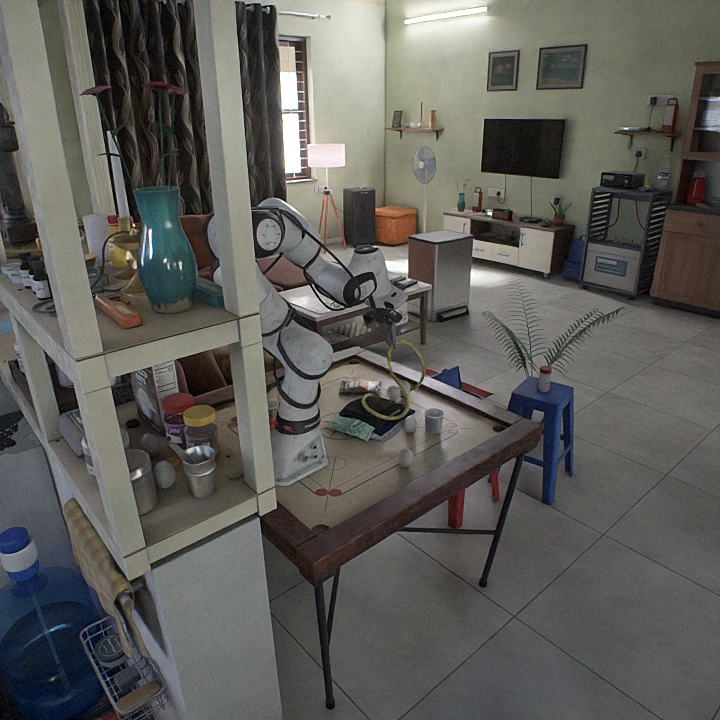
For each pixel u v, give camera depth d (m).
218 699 1.173
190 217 3.962
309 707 1.572
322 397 1.935
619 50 4.827
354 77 6.664
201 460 1.081
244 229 0.884
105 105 4.878
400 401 1.902
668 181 4.837
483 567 2.065
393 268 6.054
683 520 2.276
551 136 5.471
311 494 1.442
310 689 1.624
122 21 4.847
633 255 4.840
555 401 2.291
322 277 1.607
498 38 5.664
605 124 5.108
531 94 5.573
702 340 4.086
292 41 6.153
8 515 1.620
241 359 0.963
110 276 1.178
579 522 2.283
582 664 1.682
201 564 1.032
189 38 5.183
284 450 1.492
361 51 6.615
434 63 6.345
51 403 1.227
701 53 4.362
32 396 1.228
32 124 0.654
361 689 1.622
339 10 6.255
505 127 5.825
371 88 6.874
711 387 3.382
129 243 1.001
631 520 2.285
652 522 2.271
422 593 1.956
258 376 0.989
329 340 3.712
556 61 5.275
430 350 3.964
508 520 2.303
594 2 4.863
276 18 5.655
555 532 2.231
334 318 3.427
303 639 1.785
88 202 5.171
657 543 2.157
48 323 0.912
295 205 6.676
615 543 2.164
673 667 1.659
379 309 1.684
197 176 5.644
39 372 1.189
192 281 0.941
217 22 0.758
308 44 6.194
